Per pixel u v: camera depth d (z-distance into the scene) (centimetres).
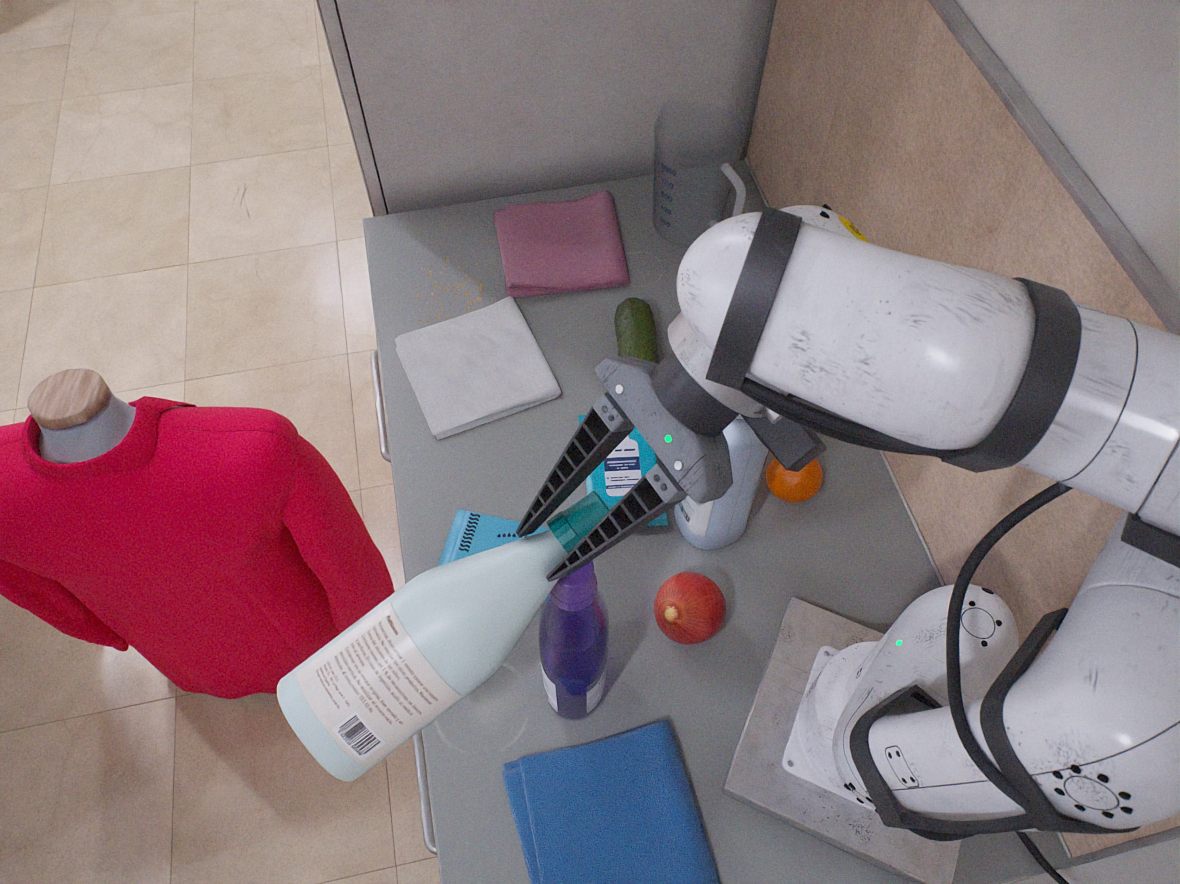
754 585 93.2
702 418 50.8
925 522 94.7
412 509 98.3
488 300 114.4
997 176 72.1
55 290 235.7
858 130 93.7
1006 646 59.0
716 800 82.0
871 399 38.9
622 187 125.3
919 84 80.8
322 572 141.2
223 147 265.3
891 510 97.8
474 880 78.6
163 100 277.2
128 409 118.5
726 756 84.1
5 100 277.7
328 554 137.9
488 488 99.7
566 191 124.9
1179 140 55.8
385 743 60.4
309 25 297.5
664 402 51.1
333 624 169.7
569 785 81.8
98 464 112.2
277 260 240.9
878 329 38.0
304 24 297.8
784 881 78.4
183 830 164.8
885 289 37.9
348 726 59.6
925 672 57.5
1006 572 81.1
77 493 114.6
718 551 95.3
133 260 241.2
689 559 94.9
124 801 167.6
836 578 93.6
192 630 146.9
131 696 178.1
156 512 117.6
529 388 106.0
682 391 50.4
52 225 248.5
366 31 103.3
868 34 88.1
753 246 40.1
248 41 293.0
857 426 44.3
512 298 113.4
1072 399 38.1
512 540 95.7
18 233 247.0
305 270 238.8
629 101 119.1
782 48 108.9
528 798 81.1
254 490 120.5
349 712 59.6
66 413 109.6
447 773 83.4
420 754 94.6
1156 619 39.2
